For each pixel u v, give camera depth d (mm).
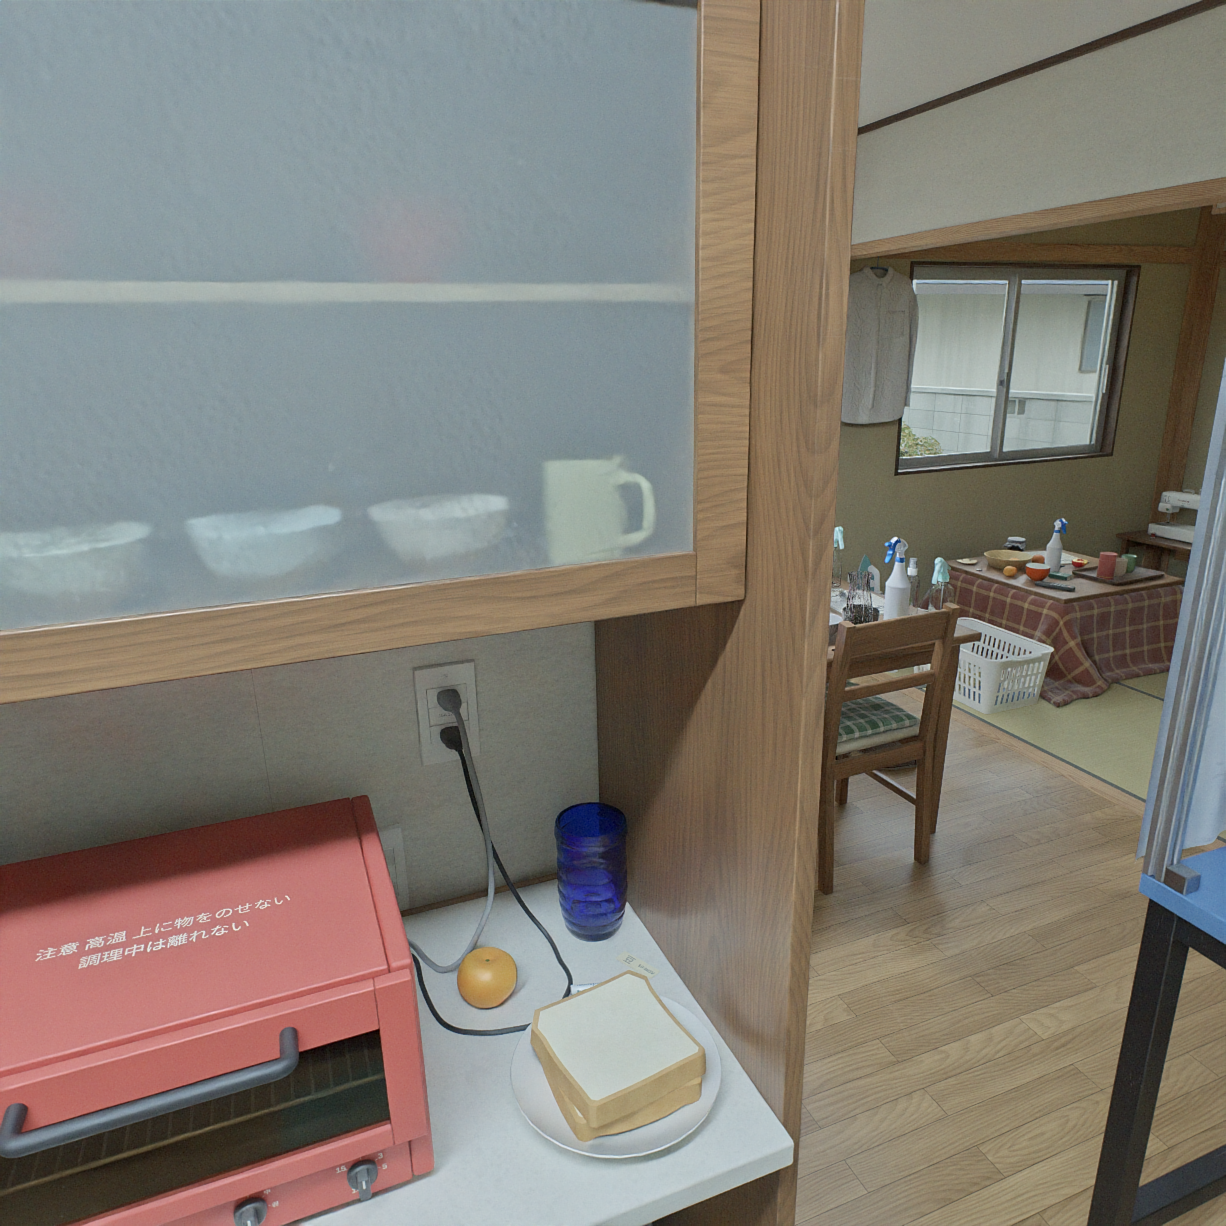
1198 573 1058
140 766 888
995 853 2697
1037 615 4044
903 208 3497
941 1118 1785
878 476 4679
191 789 913
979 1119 1781
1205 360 5212
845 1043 1981
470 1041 836
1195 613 1068
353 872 738
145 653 527
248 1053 586
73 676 516
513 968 880
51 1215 608
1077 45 2680
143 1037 570
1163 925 1175
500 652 1003
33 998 601
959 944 2296
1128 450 5329
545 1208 672
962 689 3792
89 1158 651
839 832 2832
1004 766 3243
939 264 4453
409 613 582
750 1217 828
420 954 948
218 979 615
